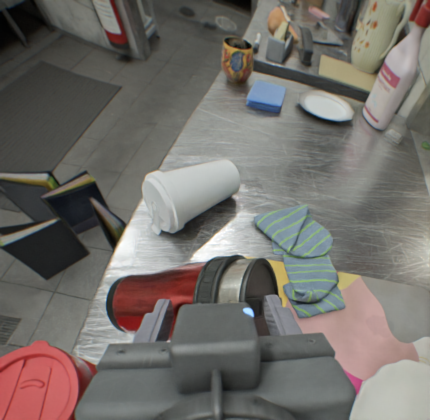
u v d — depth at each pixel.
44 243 1.044
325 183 0.517
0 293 1.125
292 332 0.164
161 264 0.383
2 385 0.185
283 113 0.605
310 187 0.504
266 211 0.458
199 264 0.228
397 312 0.423
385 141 0.642
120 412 0.084
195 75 2.193
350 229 0.478
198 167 0.375
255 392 0.098
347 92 0.780
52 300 1.163
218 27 2.715
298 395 0.099
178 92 2.030
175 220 0.359
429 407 0.353
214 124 0.539
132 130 1.737
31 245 1.006
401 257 0.477
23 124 1.566
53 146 1.538
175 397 0.092
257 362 0.094
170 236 0.404
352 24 0.960
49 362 0.200
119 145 1.653
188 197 0.356
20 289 1.150
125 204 1.463
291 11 0.958
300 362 0.116
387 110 0.604
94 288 1.232
